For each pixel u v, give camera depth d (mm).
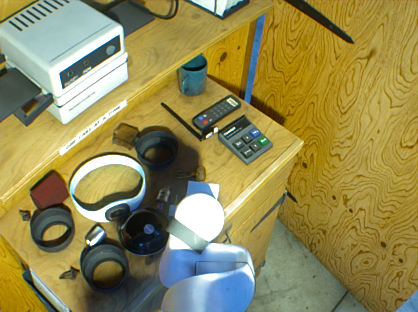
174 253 698
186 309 511
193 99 1275
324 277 2117
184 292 554
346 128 1509
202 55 1365
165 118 1227
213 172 1169
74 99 703
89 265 973
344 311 2055
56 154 706
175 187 1129
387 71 1246
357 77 1343
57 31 661
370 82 1317
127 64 818
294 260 2132
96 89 736
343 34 1276
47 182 1014
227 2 922
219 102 1285
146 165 1110
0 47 687
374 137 1437
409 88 1224
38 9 683
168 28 885
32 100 743
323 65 1417
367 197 1630
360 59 1292
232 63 1554
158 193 1113
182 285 574
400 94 1260
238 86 1707
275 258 2120
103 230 1008
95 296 963
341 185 1702
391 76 1246
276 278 2074
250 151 1194
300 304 2035
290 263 2121
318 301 2057
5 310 1249
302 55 1458
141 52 839
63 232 1018
